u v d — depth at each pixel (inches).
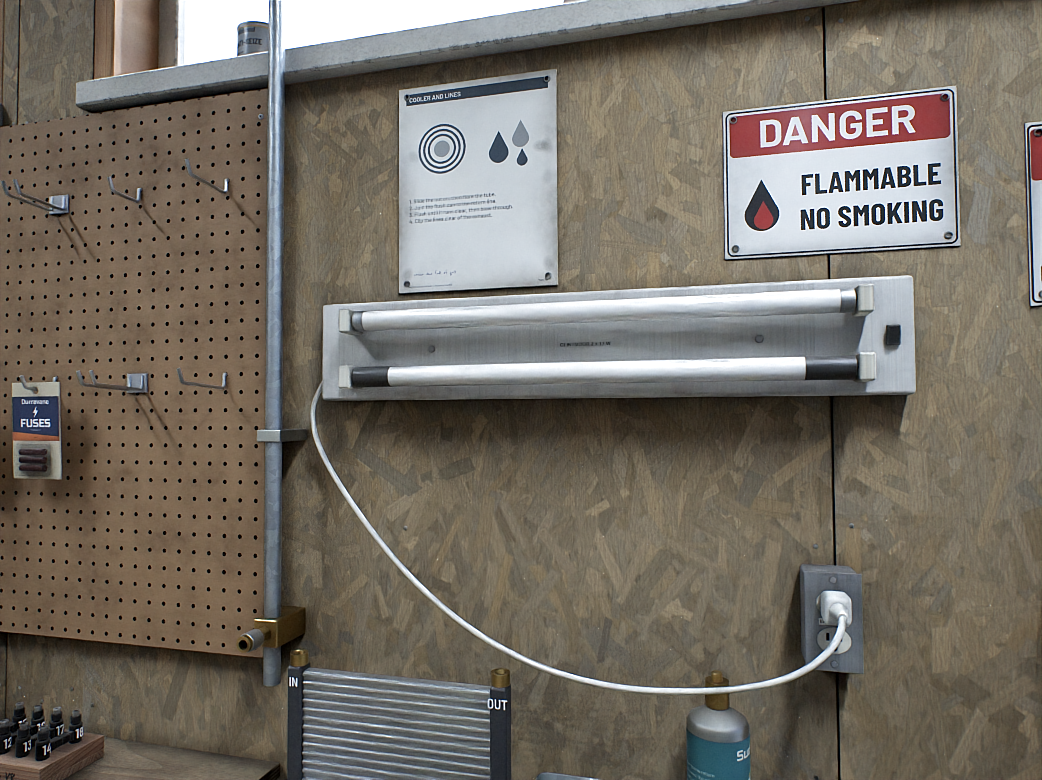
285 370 39.23
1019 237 29.96
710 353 31.89
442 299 35.51
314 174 39.14
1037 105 29.95
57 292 42.60
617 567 34.01
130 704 41.26
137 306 40.99
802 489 31.92
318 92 39.24
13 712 43.55
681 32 34.03
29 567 42.49
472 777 31.24
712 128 33.49
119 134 41.74
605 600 34.11
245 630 38.38
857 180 31.66
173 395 40.12
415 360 35.72
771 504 32.25
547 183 35.38
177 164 40.57
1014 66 30.22
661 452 33.64
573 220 35.15
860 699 31.01
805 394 30.84
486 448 35.97
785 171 32.49
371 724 32.70
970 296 30.38
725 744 28.71
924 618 30.45
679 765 32.95
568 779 32.76
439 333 35.42
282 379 37.24
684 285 33.60
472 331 34.96
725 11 32.68
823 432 31.76
